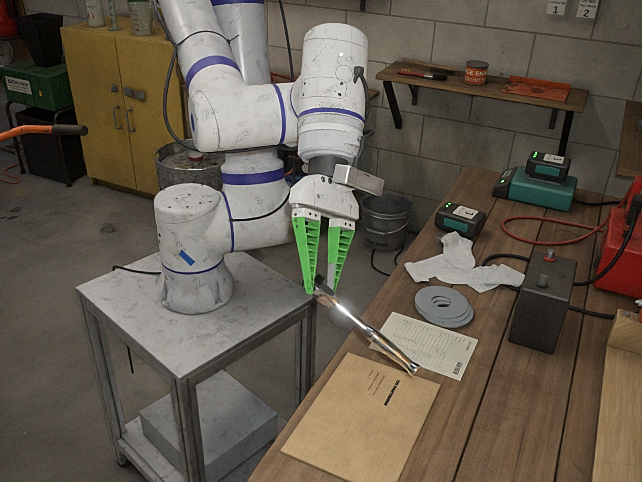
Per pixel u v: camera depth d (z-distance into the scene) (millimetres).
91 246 3063
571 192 1580
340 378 1035
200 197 1412
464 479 869
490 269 1316
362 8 2827
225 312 1493
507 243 1457
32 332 2473
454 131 2916
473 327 1173
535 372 1068
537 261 1147
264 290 1579
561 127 2684
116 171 3484
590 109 2595
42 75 3325
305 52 877
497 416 976
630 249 1219
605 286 1276
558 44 2532
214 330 1432
